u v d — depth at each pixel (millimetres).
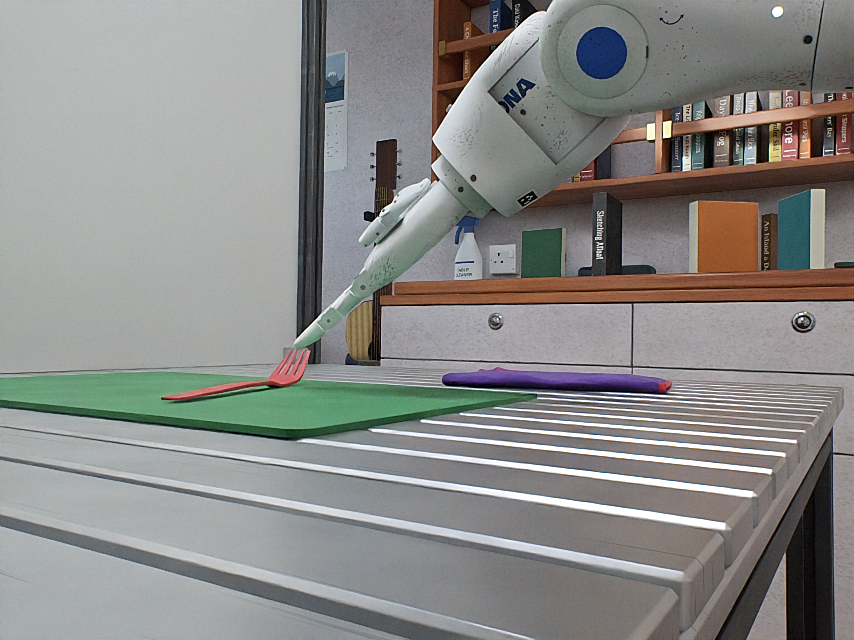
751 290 1419
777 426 407
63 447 295
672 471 261
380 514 191
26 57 811
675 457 292
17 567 145
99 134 884
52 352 834
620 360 1549
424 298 1796
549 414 448
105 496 208
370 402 467
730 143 1725
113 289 900
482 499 210
